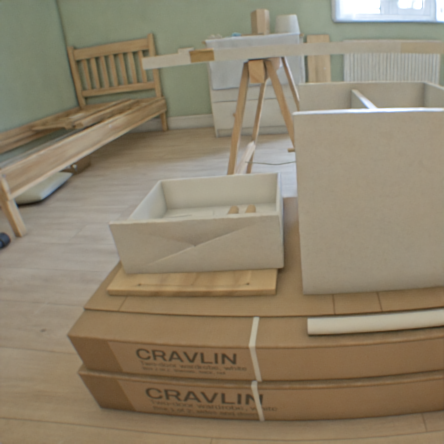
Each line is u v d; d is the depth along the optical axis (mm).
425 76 2865
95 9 2718
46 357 766
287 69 1590
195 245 674
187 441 586
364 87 850
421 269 618
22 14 2303
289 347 538
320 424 619
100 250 1260
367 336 545
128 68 2954
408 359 554
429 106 818
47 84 2623
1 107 2145
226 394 588
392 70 2855
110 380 591
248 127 2753
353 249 600
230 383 580
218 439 592
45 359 760
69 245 1296
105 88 2982
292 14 2759
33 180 1428
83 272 1123
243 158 1470
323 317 594
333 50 934
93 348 563
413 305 597
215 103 2652
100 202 1693
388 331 551
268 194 967
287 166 2047
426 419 605
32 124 2405
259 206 962
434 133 508
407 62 2825
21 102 2334
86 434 588
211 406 610
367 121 503
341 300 626
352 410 606
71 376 717
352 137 514
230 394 588
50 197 1790
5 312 916
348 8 2829
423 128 505
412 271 620
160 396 604
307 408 603
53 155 1574
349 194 554
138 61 2928
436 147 517
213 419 634
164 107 3034
